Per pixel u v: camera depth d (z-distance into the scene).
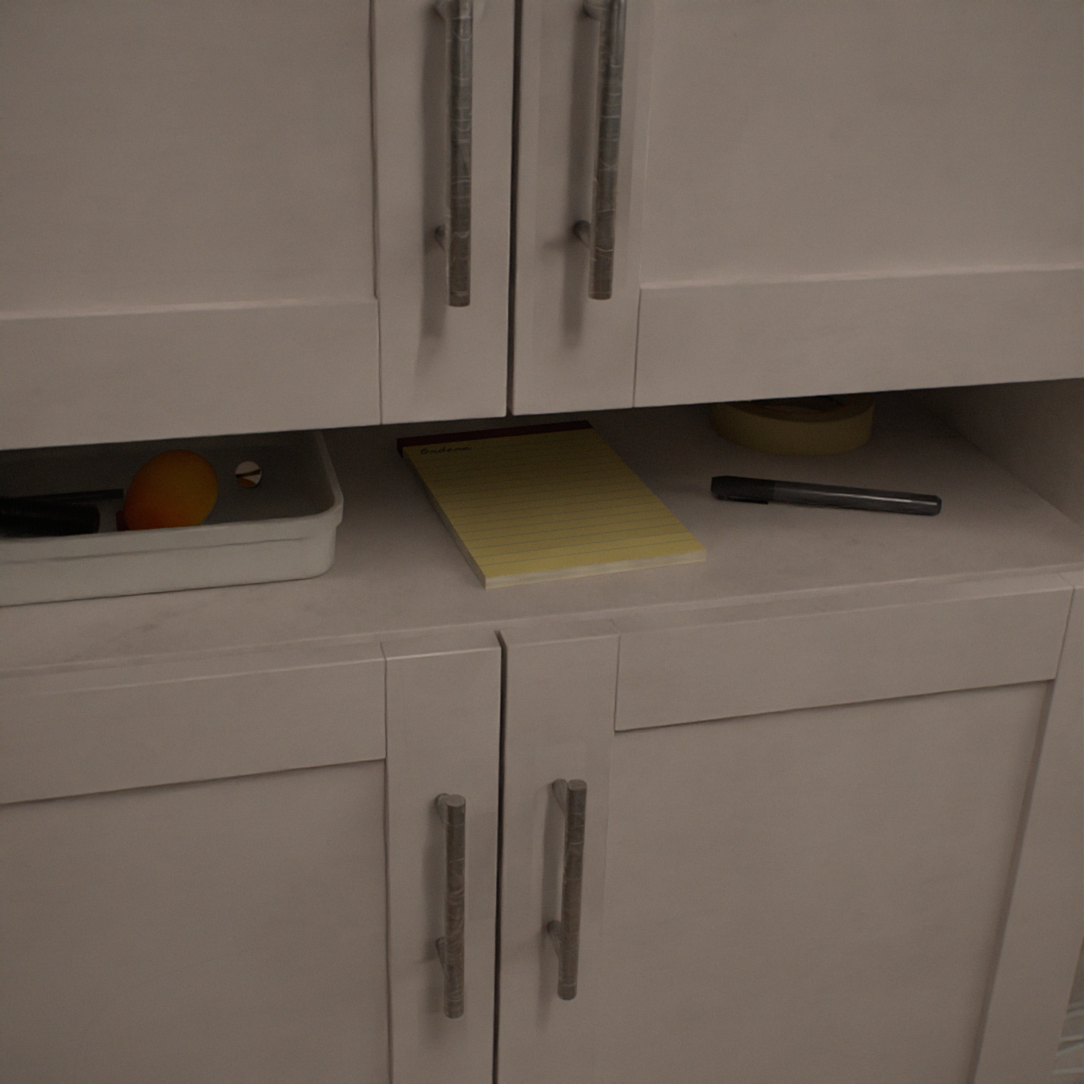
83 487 0.936
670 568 0.870
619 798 0.864
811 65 0.708
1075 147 0.760
